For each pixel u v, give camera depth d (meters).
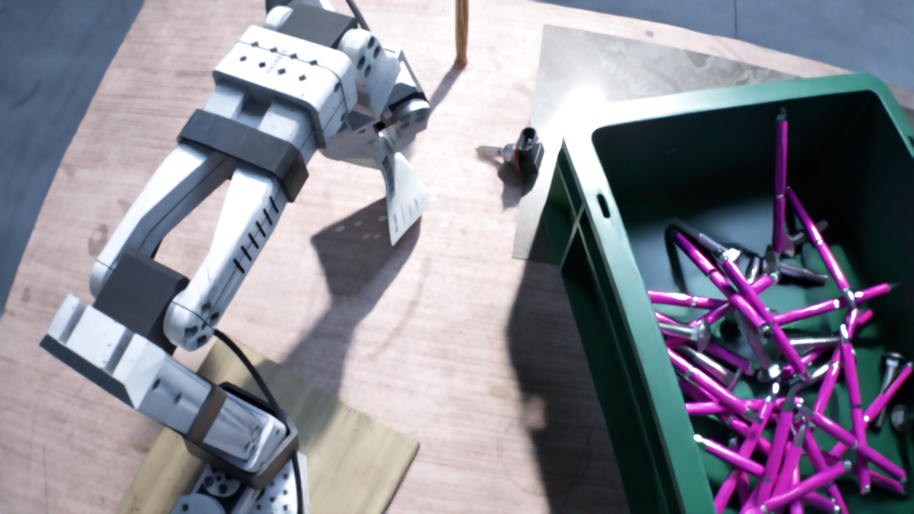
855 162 0.500
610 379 0.471
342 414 0.449
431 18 0.624
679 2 1.753
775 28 1.731
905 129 0.437
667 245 0.521
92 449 0.447
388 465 0.435
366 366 0.482
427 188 0.544
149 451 0.433
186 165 0.245
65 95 1.602
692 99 0.439
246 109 0.259
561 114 0.576
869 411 0.443
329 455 0.437
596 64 0.601
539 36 0.616
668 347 0.466
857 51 1.716
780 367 0.458
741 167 0.525
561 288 0.509
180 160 0.246
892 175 0.455
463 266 0.516
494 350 0.488
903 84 1.674
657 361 0.360
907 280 0.456
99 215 0.531
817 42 1.719
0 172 1.498
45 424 0.452
